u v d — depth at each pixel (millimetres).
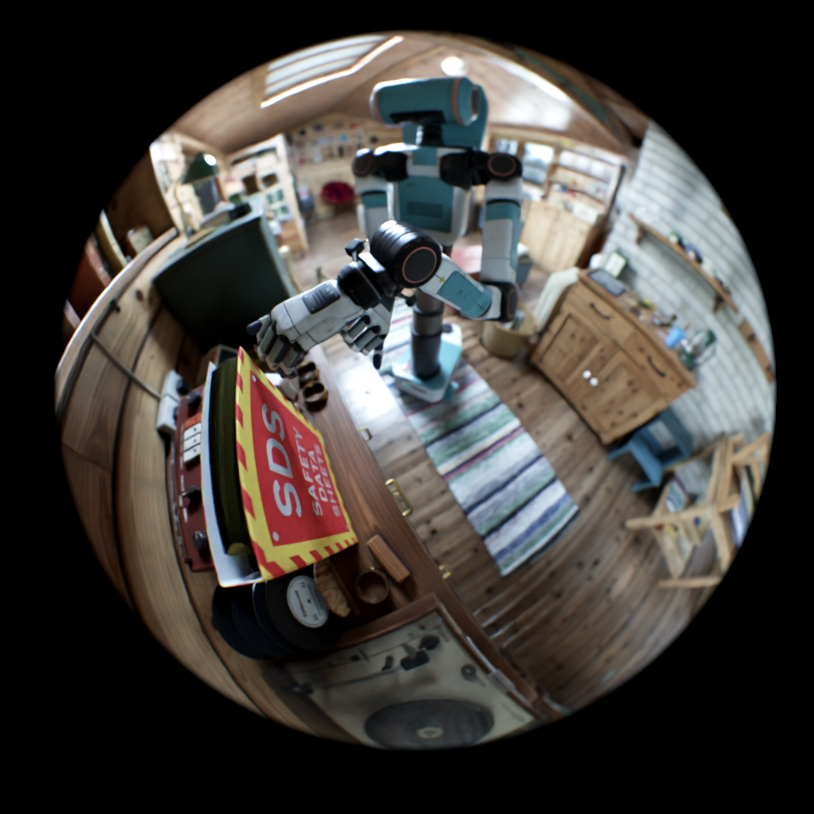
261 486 168
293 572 259
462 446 1220
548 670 457
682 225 392
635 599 581
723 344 426
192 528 194
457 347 1326
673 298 649
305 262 2506
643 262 726
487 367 1531
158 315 369
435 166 385
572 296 979
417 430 1273
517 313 1309
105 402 152
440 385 1177
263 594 197
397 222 222
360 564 345
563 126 1008
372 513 400
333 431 494
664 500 769
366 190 484
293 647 156
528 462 1158
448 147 350
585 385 1143
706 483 603
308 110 1346
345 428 499
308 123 2011
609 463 1120
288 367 233
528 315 1482
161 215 189
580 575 779
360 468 450
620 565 753
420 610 252
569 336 1123
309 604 232
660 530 676
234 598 175
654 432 1024
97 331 139
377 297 246
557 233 2024
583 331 1021
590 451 1176
